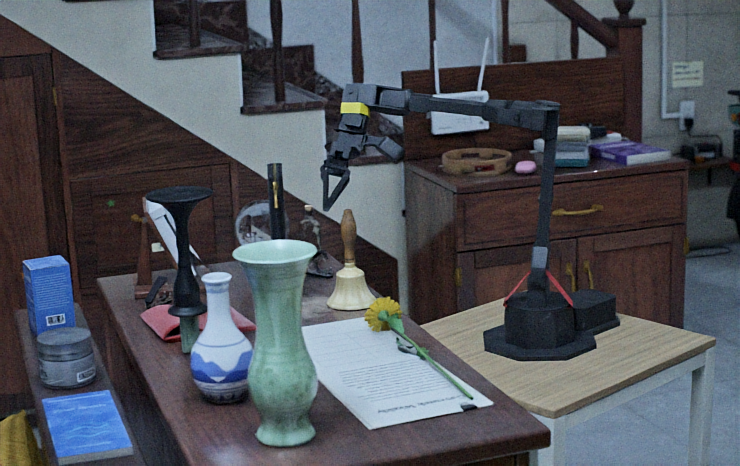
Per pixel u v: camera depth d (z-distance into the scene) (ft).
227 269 7.575
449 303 11.656
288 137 11.989
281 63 11.899
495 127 12.551
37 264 6.578
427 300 12.197
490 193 11.299
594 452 10.994
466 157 12.382
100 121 11.351
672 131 16.855
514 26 15.719
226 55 11.601
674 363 7.319
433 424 5.195
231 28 14.496
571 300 7.534
